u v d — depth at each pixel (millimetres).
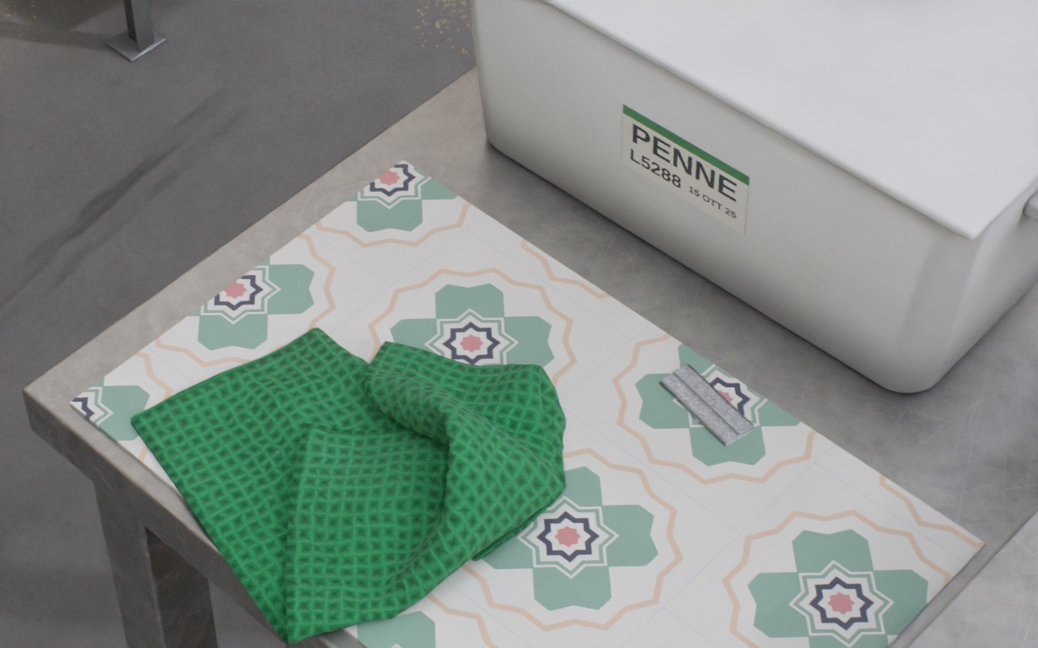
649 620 1101
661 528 1141
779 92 1133
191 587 1344
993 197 1077
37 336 2420
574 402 1202
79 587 2183
